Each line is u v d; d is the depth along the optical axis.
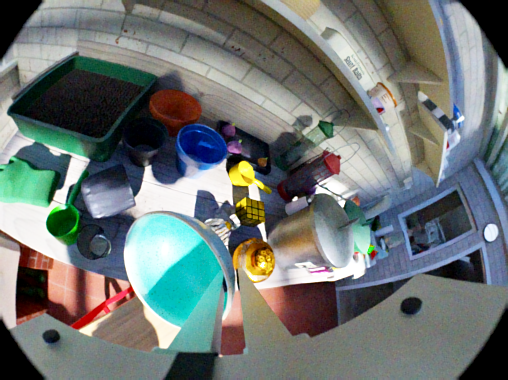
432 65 0.186
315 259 0.330
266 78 0.447
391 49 0.273
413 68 0.273
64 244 0.142
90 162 0.246
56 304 0.322
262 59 0.389
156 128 0.322
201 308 0.069
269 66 0.410
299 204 0.507
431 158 0.593
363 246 0.411
